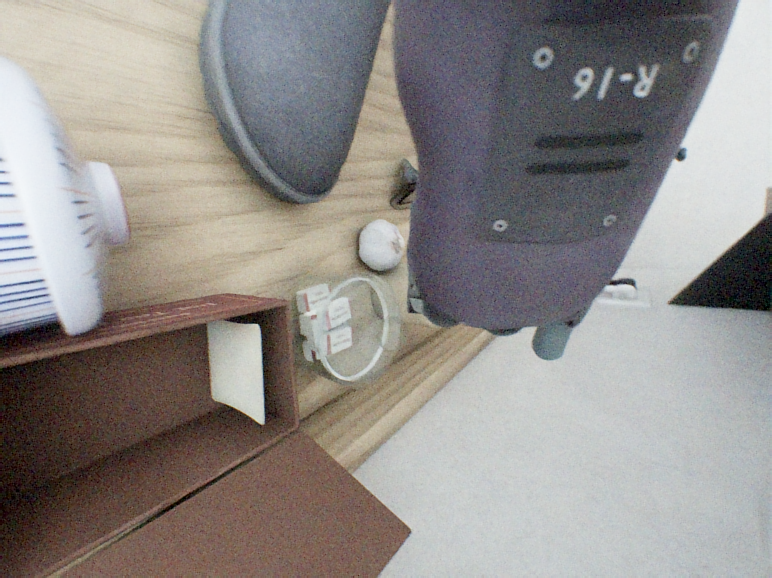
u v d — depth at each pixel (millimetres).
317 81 202
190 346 215
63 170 98
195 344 217
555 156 62
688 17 51
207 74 200
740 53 735
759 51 719
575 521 209
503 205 70
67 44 167
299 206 284
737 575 172
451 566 189
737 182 776
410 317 340
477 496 234
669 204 854
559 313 100
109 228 132
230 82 195
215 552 136
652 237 888
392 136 383
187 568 129
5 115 91
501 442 285
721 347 421
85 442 176
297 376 289
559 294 91
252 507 156
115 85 183
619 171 66
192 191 216
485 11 51
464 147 65
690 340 448
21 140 91
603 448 268
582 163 63
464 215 75
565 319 112
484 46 53
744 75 738
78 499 152
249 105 195
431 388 356
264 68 190
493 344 495
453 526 213
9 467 155
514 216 71
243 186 244
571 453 266
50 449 165
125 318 163
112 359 183
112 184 130
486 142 62
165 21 201
